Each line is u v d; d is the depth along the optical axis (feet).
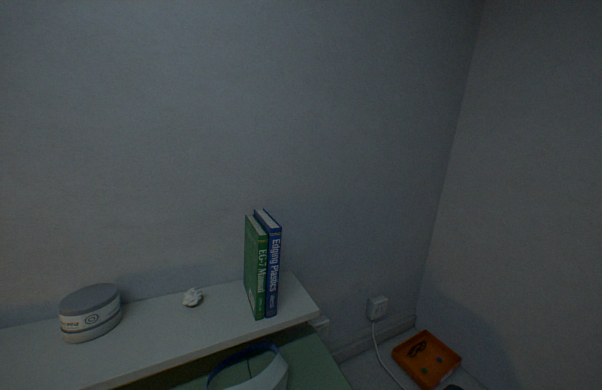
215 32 1.525
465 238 3.089
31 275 1.359
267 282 1.546
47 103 1.227
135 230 1.568
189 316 1.566
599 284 2.057
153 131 1.486
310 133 2.060
